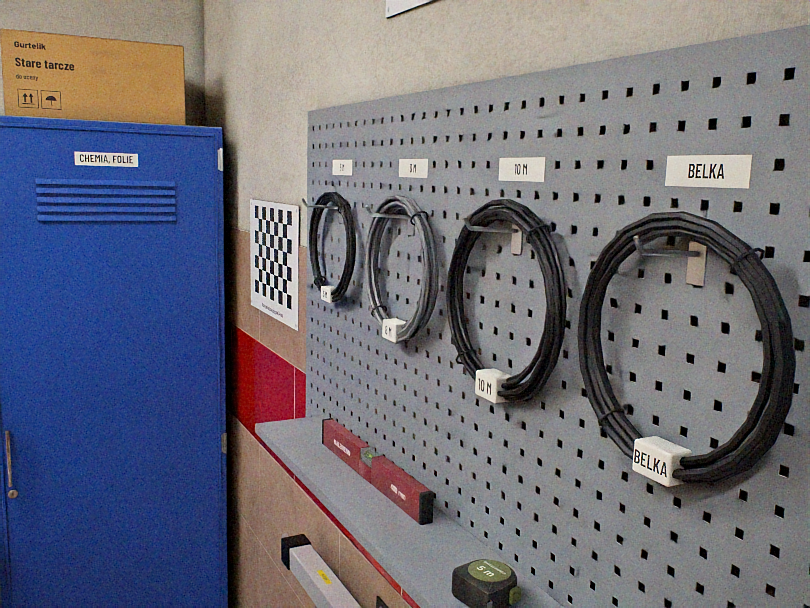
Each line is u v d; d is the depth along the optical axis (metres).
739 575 0.729
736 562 0.731
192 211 2.213
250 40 2.093
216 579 2.434
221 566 2.430
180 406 2.290
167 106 2.183
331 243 1.596
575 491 0.937
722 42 0.714
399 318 1.335
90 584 2.254
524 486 1.031
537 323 0.987
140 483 2.273
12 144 1.978
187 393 2.293
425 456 1.277
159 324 2.223
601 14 0.884
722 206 0.724
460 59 1.156
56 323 2.096
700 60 0.738
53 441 2.142
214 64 2.449
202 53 2.564
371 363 1.450
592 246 0.886
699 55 0.738
